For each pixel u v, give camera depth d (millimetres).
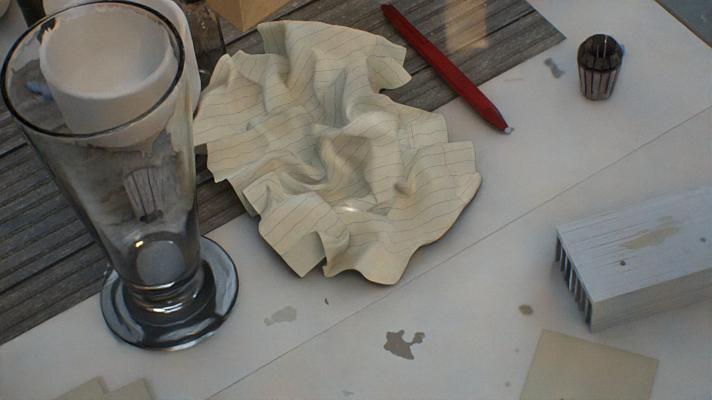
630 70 787
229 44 832
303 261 707
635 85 779
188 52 736
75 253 740
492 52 806
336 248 693
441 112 781
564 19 819
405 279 709
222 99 778
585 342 673
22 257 742
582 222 684
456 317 691
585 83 767
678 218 680
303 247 704
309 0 850
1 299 726
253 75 800
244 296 712
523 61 799
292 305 706
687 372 657
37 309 719
